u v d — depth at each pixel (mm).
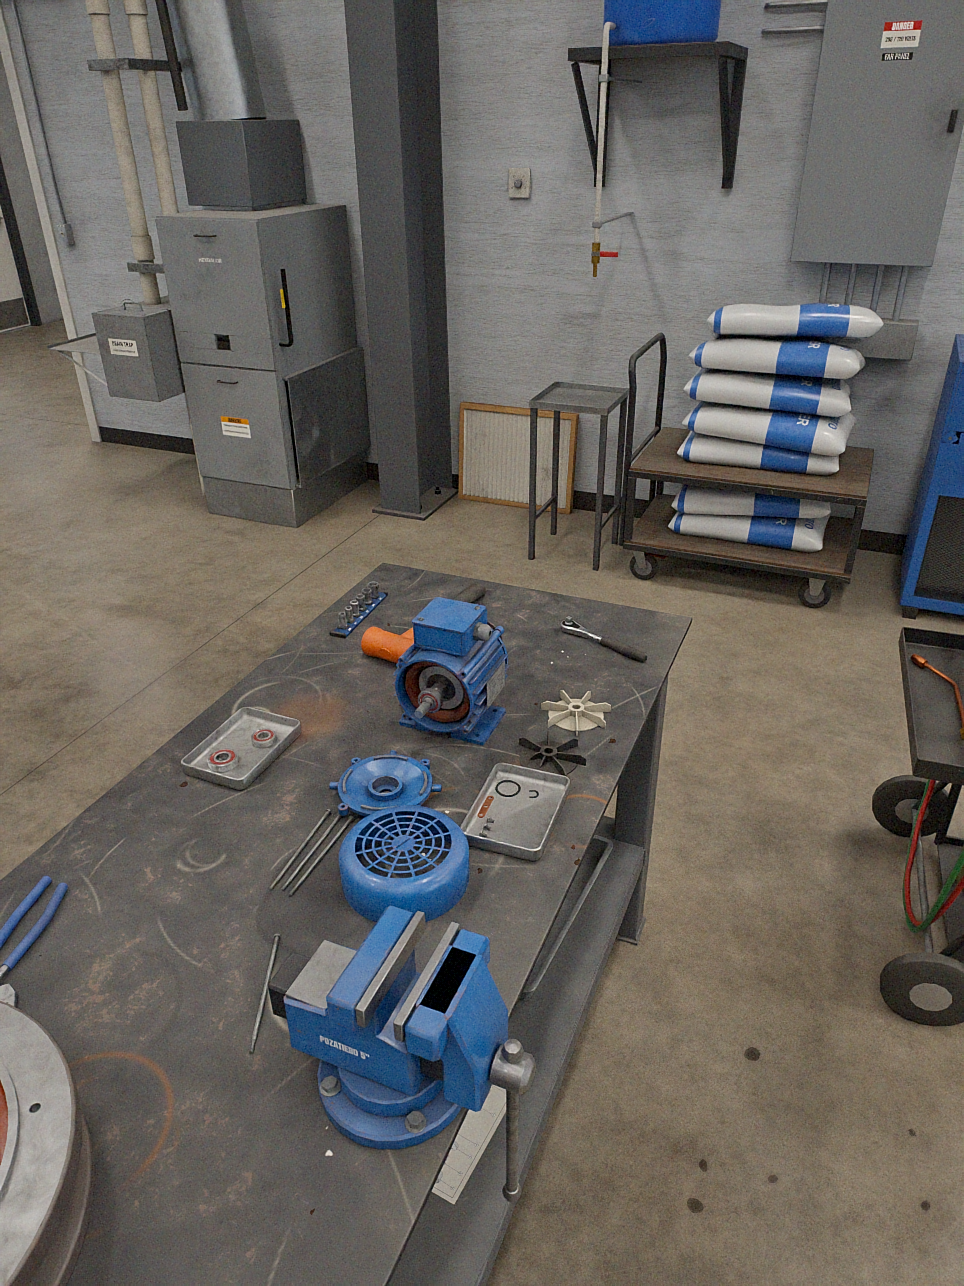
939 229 3336
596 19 3587
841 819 2565
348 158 4246
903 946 2171
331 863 1241
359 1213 843
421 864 1237
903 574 3677
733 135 3552
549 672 1660
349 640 1773
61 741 2942
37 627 3613
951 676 2065
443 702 1472
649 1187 1691
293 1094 947
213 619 3650
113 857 1257
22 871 1236
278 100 4249
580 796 1356
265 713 1521
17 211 8617
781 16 3349
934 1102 1828
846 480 3465
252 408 4207
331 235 4266
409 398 4260
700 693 3134
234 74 3881
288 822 1315
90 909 1174
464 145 4011
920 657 2096
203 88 3888
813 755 2822
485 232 4154
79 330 5377
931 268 3532
